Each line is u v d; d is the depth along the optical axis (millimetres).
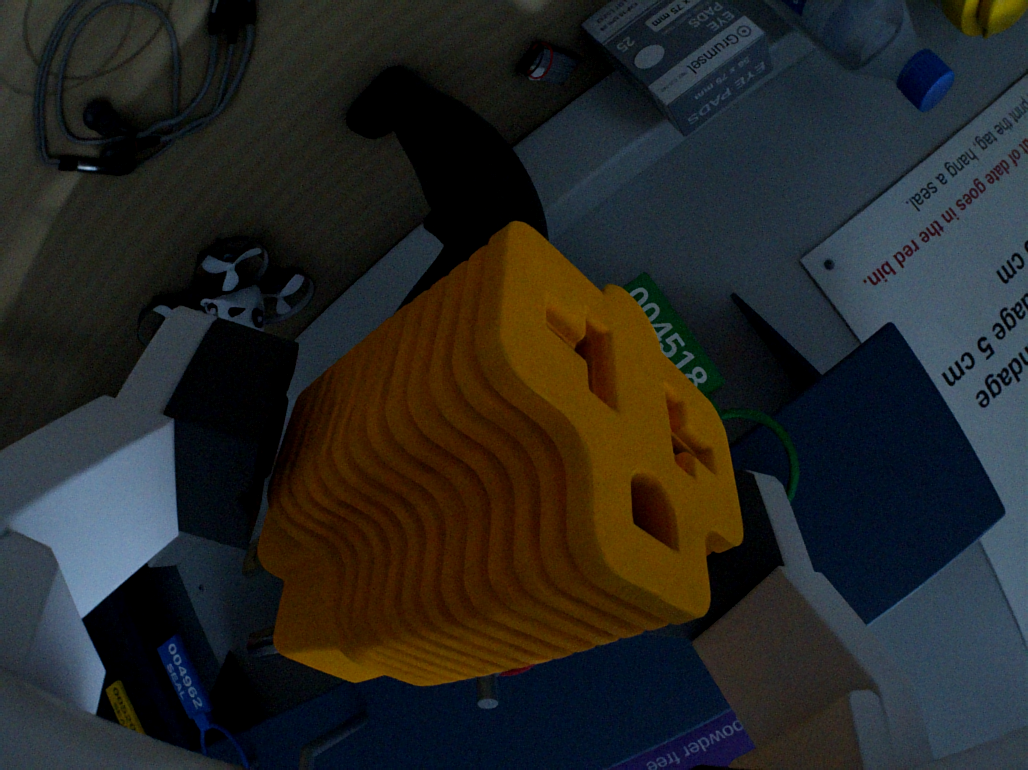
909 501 168
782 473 186
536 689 208
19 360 305
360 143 351
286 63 270
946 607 316
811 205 382
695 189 414
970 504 159
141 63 216
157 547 56
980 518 157
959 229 334
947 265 337
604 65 398
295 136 317
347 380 61
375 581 57
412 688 227
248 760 251
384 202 411
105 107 217
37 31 162
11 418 337
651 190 427
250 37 239
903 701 53
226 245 357
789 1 292
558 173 411
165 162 275
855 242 364
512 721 210
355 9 264
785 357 330
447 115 287
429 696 223
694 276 409
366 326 457
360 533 60
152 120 248
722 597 69
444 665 58
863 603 170
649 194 427
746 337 392
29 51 166
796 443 185
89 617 717
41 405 352
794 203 386
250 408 54
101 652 700
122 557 50
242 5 225
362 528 59
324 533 61
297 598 70
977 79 331
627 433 52
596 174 403
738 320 395
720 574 66
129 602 586
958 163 335
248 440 51
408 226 449
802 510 182
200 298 365
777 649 65
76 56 188
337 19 263
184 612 619
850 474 177
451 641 53
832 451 180
